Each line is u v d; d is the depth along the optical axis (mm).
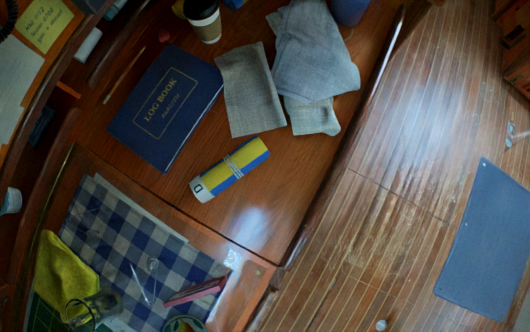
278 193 463
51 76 314
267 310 405
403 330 1172
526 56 1160
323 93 465
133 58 510
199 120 483
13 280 417
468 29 1484
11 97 249
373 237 1261
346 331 1180
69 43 319
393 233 1263
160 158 456
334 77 470
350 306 1203
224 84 480
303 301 1210
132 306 423
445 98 1388
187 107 472
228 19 523
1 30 186
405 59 1427
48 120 474
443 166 1320
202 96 475
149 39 517
